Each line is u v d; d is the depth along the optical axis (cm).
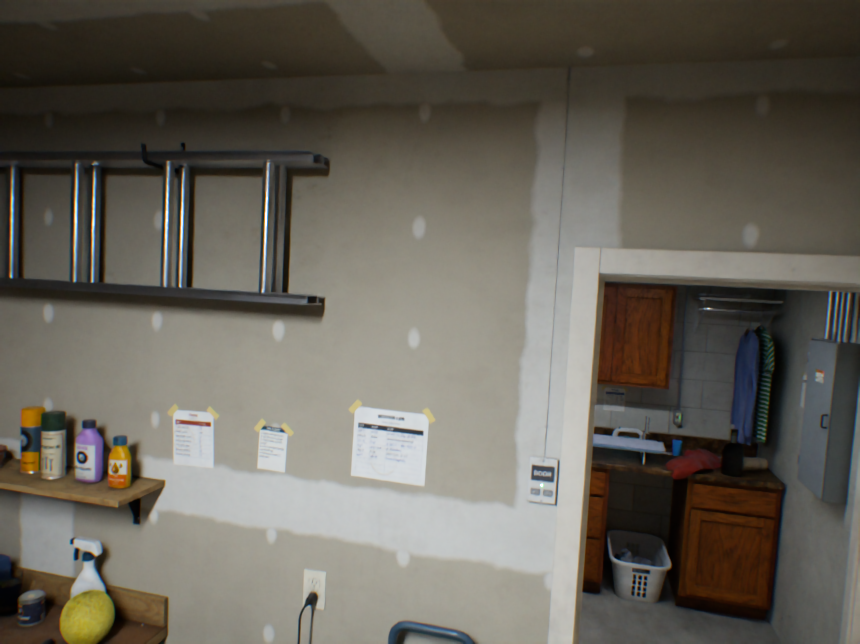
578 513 157.5
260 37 144.2
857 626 275.4
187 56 159.3
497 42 140.1
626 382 422.6
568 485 157.8
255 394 180.5
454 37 138.5
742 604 384.0
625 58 145.7
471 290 162.7
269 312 177.8
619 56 144.7
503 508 164.1
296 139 172.5
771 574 378.8
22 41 154.6
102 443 185.0
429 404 167.5
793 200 142.7
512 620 165.3
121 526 195.2
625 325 419.4
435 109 162.2
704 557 386.8
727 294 431.5
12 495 205.4
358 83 167.0
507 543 164.4
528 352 160.0
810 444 311.5
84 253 192.5
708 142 146.4
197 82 179.1
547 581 162.3
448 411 166.3
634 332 418.3
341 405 173.9
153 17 136.0
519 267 159.2
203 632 189.9
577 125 153.6
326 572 178.2
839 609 289.7
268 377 179.1
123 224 188.3
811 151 141.2
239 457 183.1
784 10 117.9
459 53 147.9
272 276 169.5
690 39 133.2
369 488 173.3
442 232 163.7
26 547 205.2
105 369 193.1
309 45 147.6
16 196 191.2
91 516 197.8
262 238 162.3
